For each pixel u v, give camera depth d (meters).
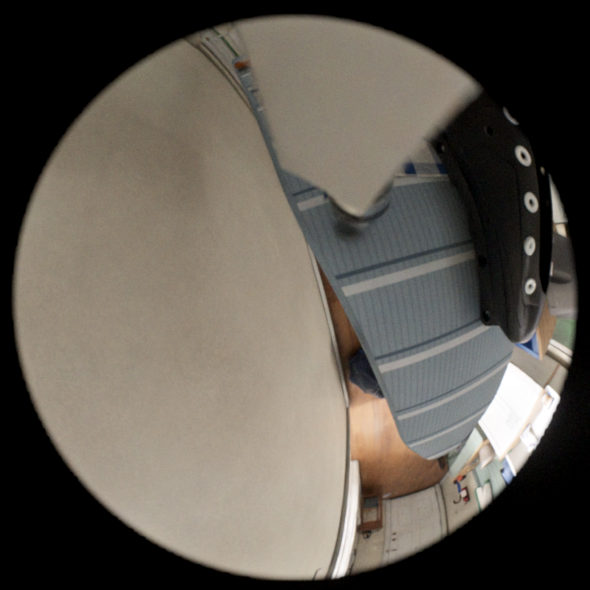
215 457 0.084
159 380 0.075
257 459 0.123
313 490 0.196
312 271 0.872
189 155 0.127
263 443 0.144
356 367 0.859
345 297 0.160
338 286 0.160
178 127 0.101
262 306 0.241
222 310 0.156
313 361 0.445
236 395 0.138
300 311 0.440
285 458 0.168
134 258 0.075
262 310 0.238
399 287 0.145
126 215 0.067
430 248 0.131
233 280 0.186
